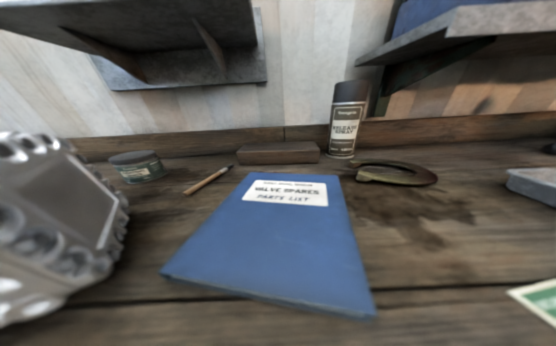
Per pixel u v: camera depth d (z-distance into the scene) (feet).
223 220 0.588
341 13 1.076
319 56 1.251
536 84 1.398
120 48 1.018
